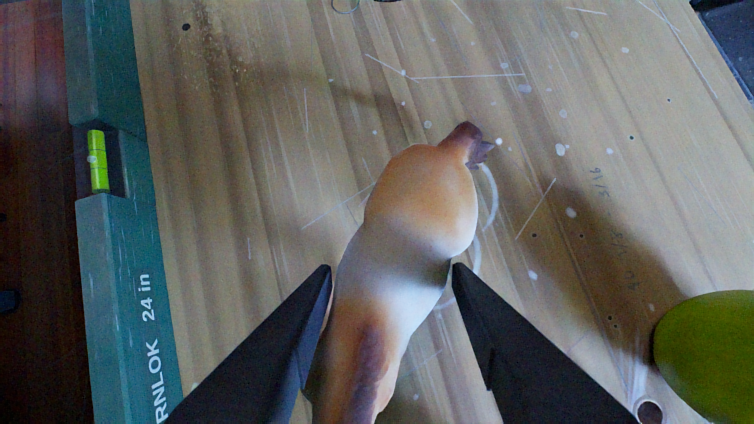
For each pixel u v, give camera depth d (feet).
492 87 0.893
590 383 0.231
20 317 3.339
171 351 0.741
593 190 0.823
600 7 0.942
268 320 0.324
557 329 0.753
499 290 0.776
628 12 0.936
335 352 0.375
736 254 0.779
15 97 3.923
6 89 3.951
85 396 3.157
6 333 3.307
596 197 0.819
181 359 0.759
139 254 0.729
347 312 0.402
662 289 0.766
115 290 0.636
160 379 0.683
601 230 0.800
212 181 0.854
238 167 0.861
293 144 0.871
